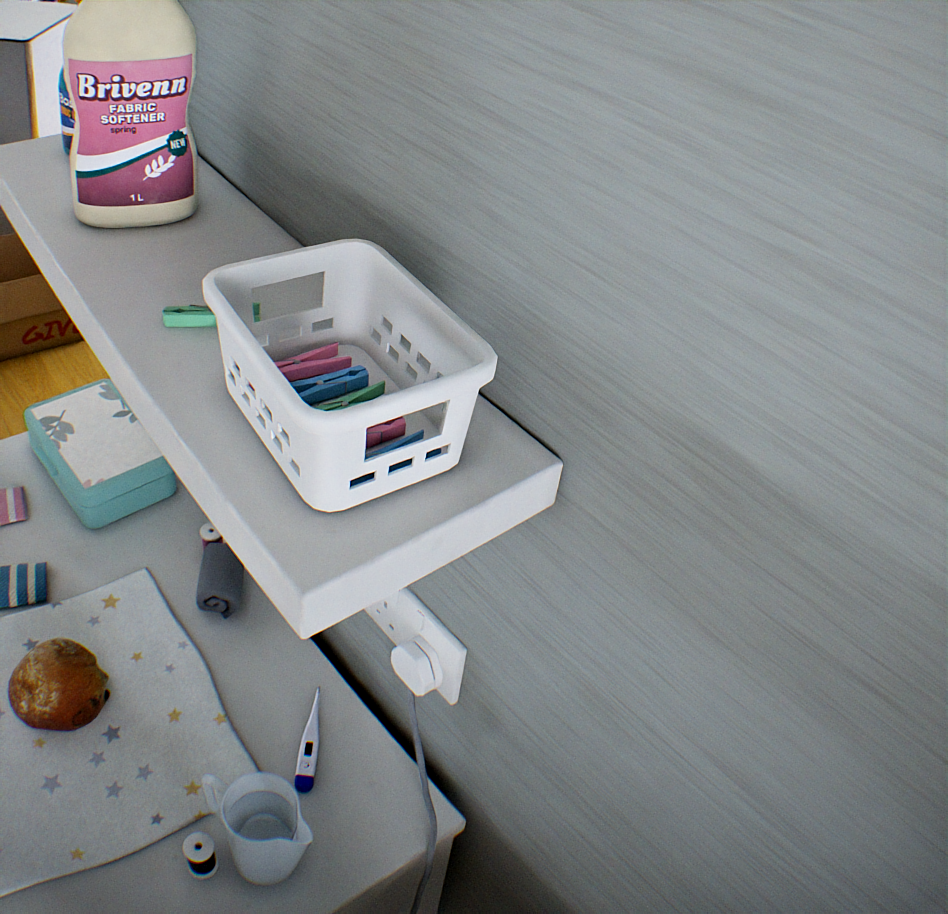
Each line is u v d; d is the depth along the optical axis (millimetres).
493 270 597
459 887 908
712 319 469
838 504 432
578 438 571
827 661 456
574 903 725
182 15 711
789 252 425
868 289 396
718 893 569
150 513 1086
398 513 521
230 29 806
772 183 423
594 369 546
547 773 700
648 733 587
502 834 791
